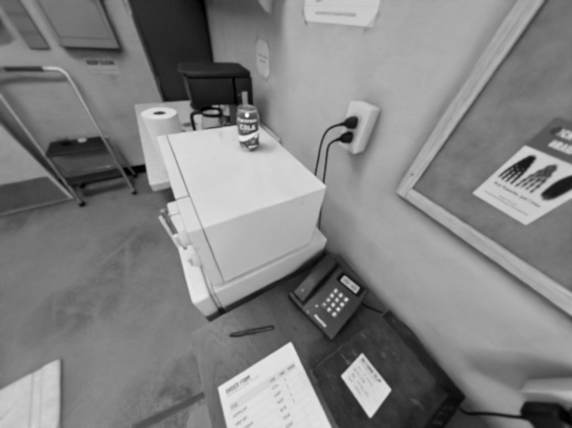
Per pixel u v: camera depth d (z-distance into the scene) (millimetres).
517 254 331
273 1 655
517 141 289
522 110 275
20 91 1454
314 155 745
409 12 357
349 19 454
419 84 381
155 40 1164
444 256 451
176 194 438
